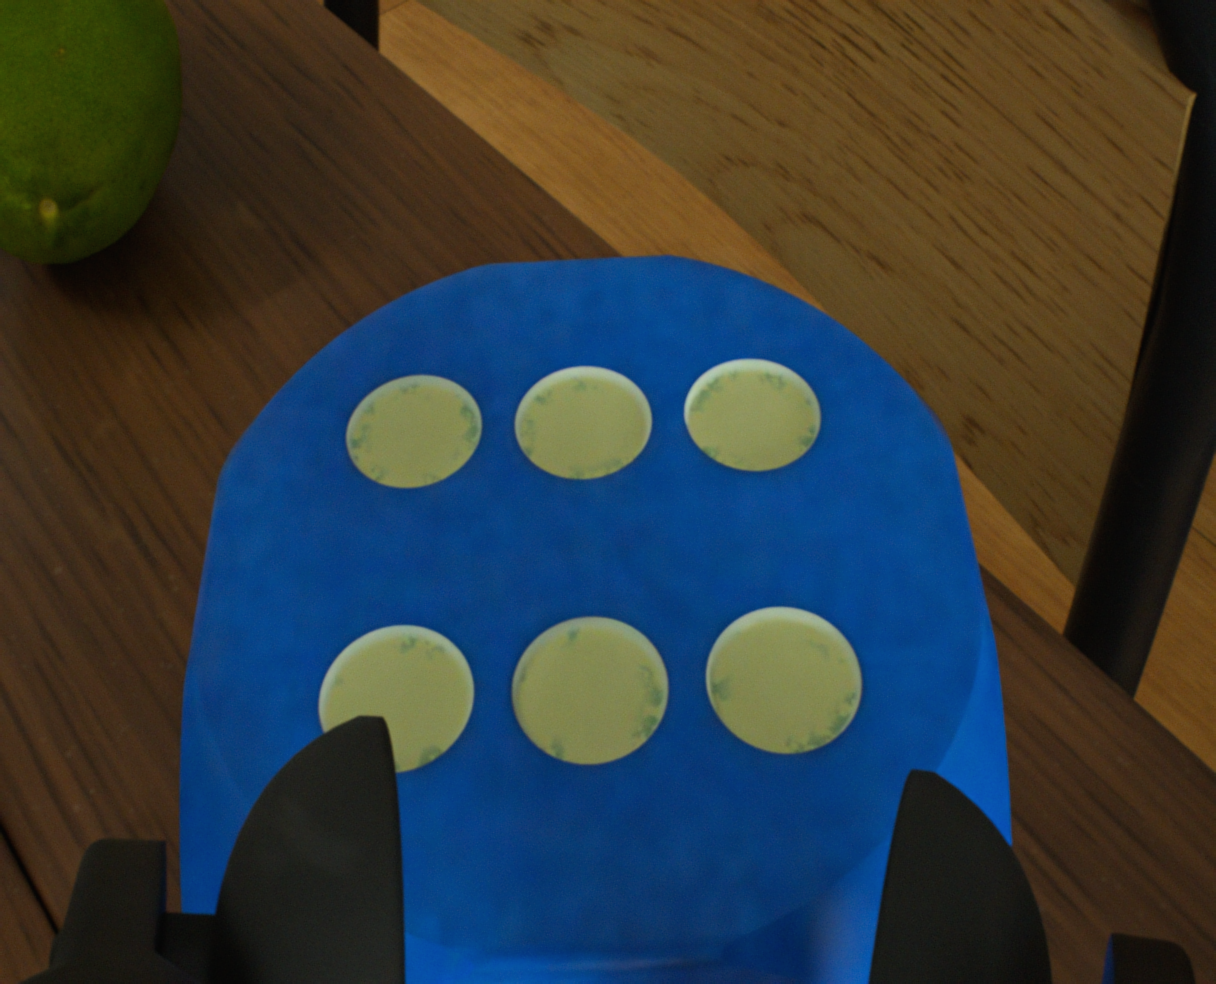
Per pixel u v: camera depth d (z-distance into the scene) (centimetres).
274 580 17.4
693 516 17.8
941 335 40.5
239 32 41.9
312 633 16.9
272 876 10.9
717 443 18.6
